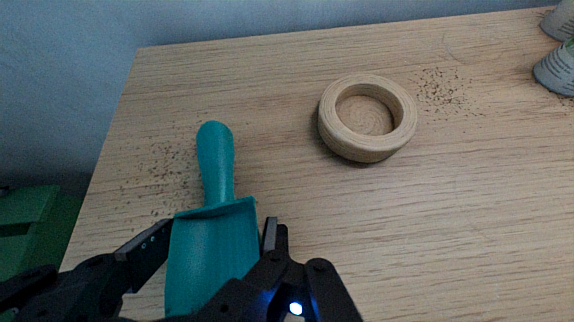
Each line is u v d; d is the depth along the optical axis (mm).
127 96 198
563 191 143
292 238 135
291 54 217
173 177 158
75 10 209
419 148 162
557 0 255
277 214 143
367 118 164
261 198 148
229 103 189
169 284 108
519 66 198
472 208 140
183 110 188
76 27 224
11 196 464
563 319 112
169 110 188
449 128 169
